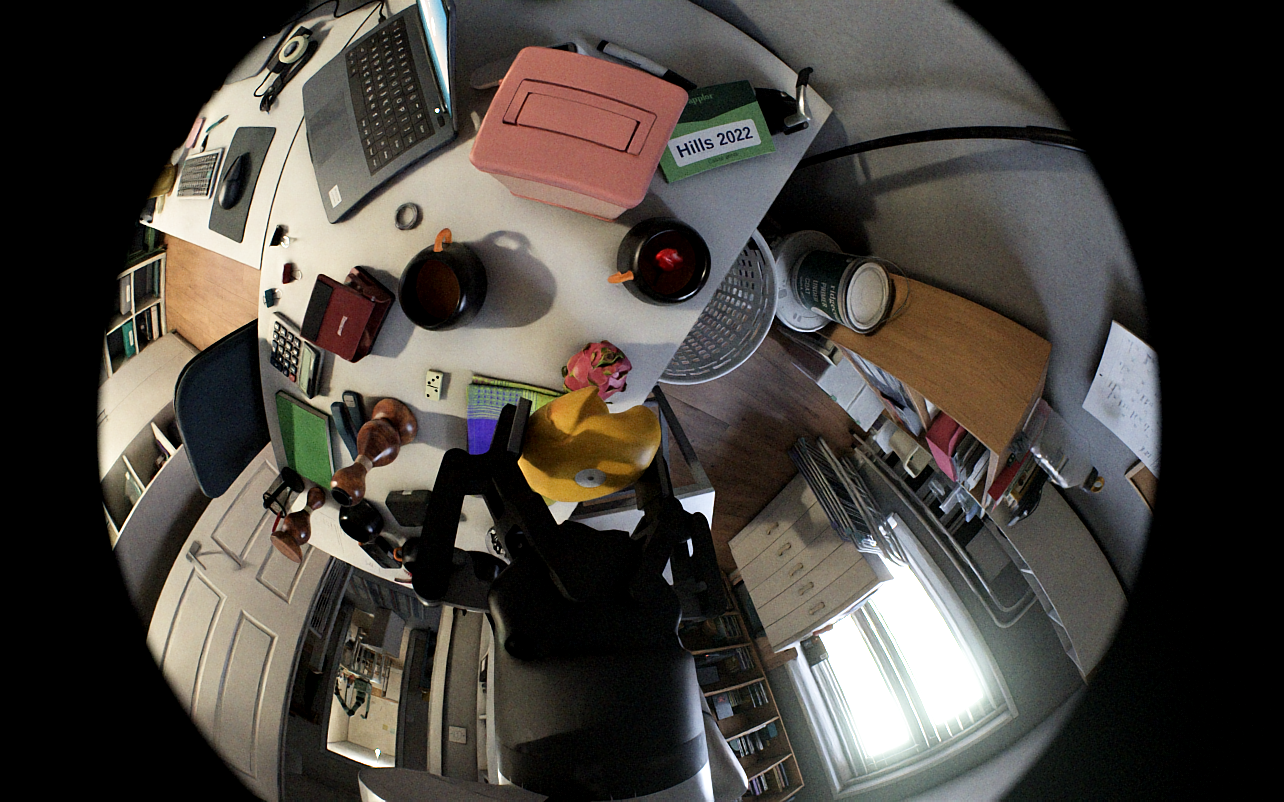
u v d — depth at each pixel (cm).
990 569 61.6
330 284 22.3
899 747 56.9
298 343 28.3
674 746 5.1
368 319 28.8
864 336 64.0
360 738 212.9
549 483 15.3
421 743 141.8
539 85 11.6
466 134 22.1
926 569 118.2
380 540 54.8
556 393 43.2
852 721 100.2
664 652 7.5
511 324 37.5
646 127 14.8
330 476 42.4
